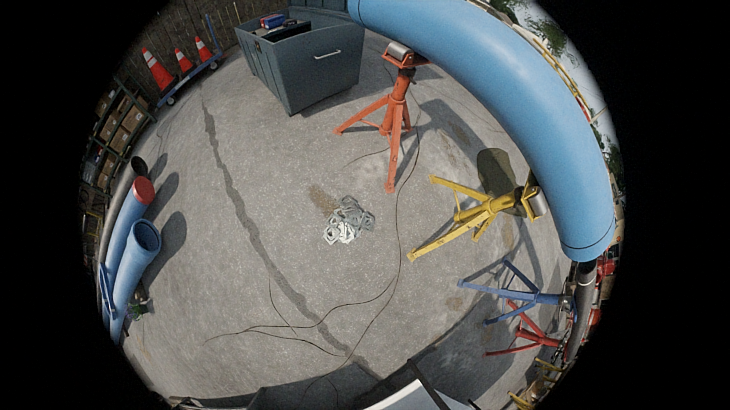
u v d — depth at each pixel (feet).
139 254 1.603
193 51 3.404
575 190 0.451
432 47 0.932
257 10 3.785
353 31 2.159
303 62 2.349
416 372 1.998
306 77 2.733
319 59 2.482
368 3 0.853
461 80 1.044
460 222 2.652
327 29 1.884
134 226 1.609
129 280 1.339
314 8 2.359
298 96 3.072
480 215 2.001
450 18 0.570
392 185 3.315
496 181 3.668
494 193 3.572
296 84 2.747
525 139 0.795
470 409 1.236
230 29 3.919
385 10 0.843
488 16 0.370
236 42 4.988
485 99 0.955
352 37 2.304
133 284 1.491
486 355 2.348
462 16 0.496
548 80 0.329
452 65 0.951
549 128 0.513
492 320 2.478
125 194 1.995
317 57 2.314
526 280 1.977
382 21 1.002
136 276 1.595
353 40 2.392
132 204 1.832
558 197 0.663
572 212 0.521
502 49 0.475
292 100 3.066
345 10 2.082
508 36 0.370
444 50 0.864
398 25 0.938
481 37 0.528
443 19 0.613
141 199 2.062
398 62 1.424
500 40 0.437
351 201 3.239
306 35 1.817
